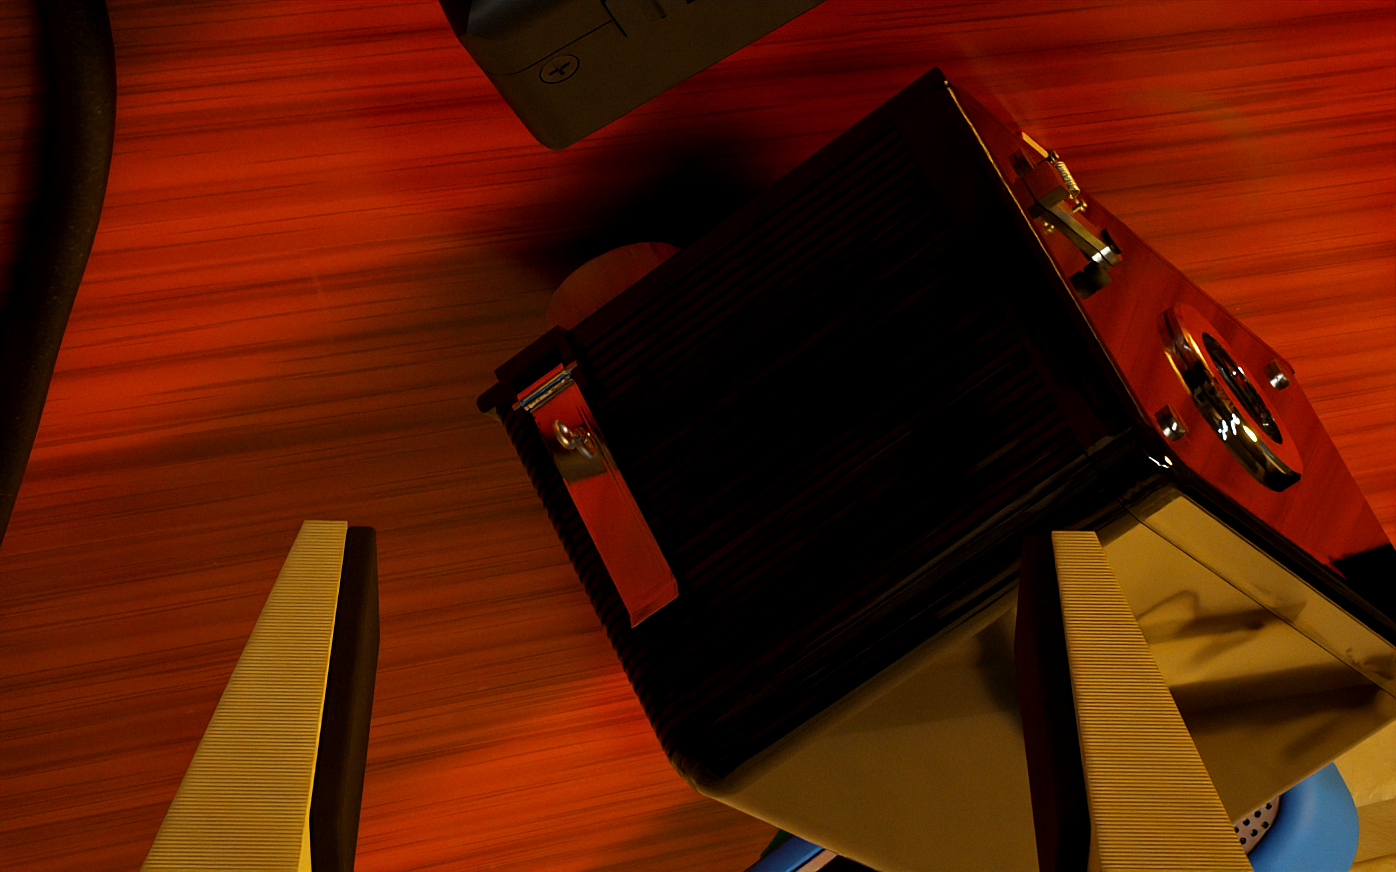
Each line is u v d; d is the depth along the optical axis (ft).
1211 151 1.699
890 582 1.407
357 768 0.820
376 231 1.490
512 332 1.589
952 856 1.562
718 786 1.434
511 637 1.807
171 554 1.623
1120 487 1.377
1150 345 1.469
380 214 1.481
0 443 1.468
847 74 1.533
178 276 1.461
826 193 1.461
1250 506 1.440
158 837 0.763
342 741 0.798
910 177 1.443
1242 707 1.554
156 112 1.374
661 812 2.035
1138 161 1.681
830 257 1.451
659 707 1.439
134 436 1.539
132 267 1.444
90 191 1.359
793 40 1.498
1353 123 1.730
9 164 1.364
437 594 1.744
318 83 1.398
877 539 1.411
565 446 1.468
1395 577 1.625
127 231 1.425
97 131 1.333
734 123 1.529
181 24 1.339
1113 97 1.628
